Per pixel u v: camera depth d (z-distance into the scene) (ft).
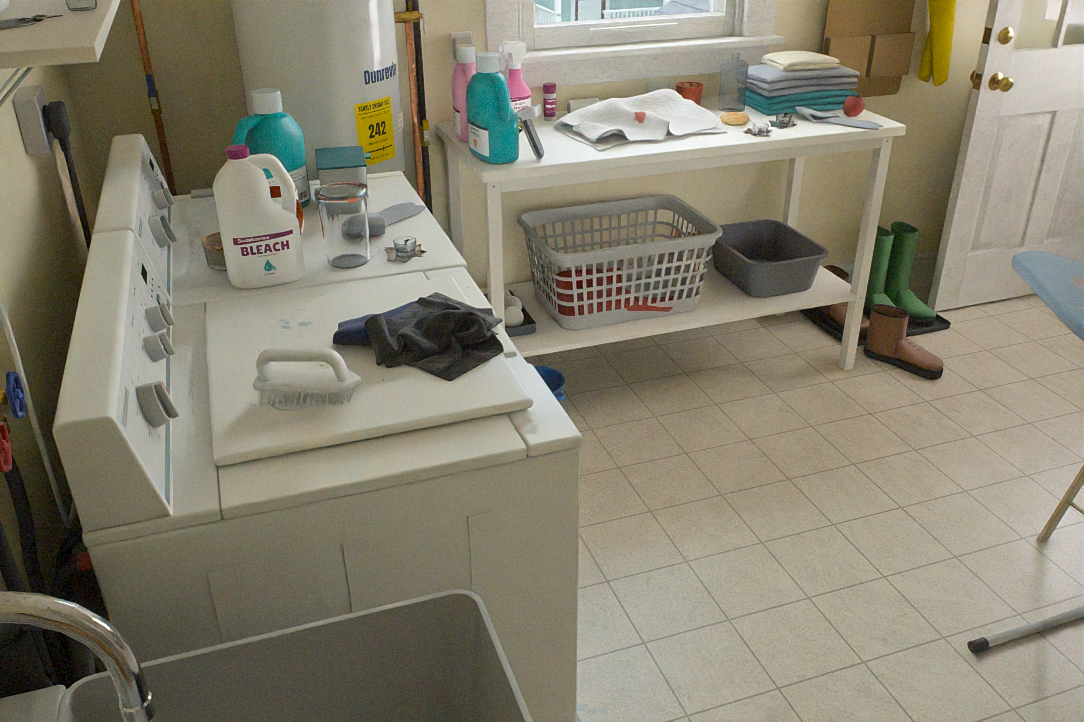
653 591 7.932
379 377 4.945
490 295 9.197
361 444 4.517
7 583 3.672
